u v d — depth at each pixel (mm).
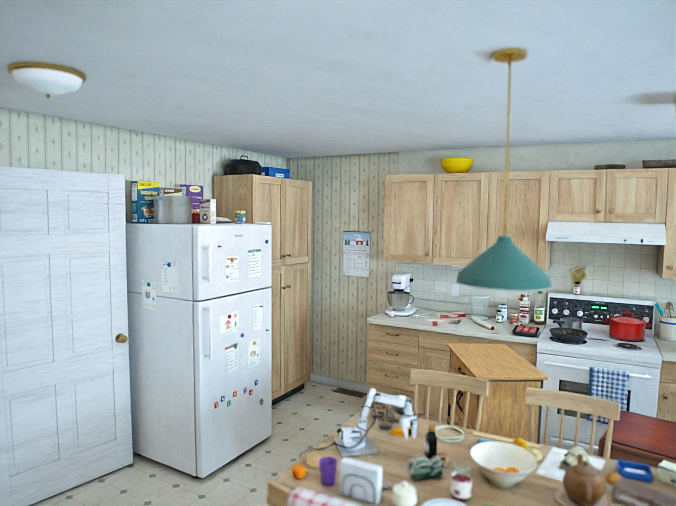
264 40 1628
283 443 3703
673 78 1943
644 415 2886
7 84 2168
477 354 3023
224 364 3240
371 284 4703
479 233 3845
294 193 4471
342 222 4818
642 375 2979
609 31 1476
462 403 2936
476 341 3631
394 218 4207
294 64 1892
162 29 1527
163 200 3210
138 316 3307
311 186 4705
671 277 3212
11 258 2663
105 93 2357
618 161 3599
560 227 3491
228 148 4304
